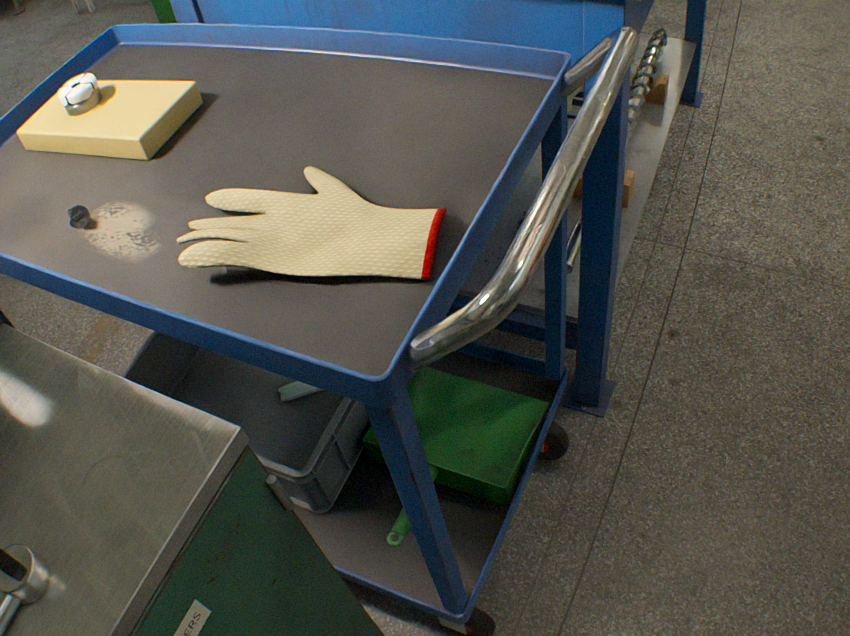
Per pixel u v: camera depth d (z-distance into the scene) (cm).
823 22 223.7
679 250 159.0
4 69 290.4
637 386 137.1
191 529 45.2
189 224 63.3
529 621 110.4
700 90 199.8
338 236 59.7
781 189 168.3
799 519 114.1
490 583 115.6
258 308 56.9
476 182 63.6
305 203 61.7
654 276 154.8
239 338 50.8
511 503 99.4
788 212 162.8
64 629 39.2
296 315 55.9
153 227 65.8
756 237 158.7
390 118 72.0
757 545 112.5
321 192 62.7
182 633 46.3
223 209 63.8
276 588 58.4
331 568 68.3
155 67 88.8
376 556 99.9
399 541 95.3
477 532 100.5
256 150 71.6
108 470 46.9
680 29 225.1
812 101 191.8
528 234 43.8
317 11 92.2
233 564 51.1
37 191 73.7
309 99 76.7
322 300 56.5
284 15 95.0
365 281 57.3
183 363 124.5
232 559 50.8
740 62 208.5
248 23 98.7
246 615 54.5
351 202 61.8
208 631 49.5
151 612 42.6
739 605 106.3
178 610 45.4
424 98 73.7
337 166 67.8
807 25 222.5
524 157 63.1
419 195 63.4
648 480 123.9
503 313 42.3
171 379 122.2
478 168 64.9
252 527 52.5
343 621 74.7
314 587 65.6
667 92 163.7
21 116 84.6
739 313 145.2
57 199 71.9
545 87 72.5
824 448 122.0
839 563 107.3
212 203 64.2
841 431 123.6
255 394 120.1
